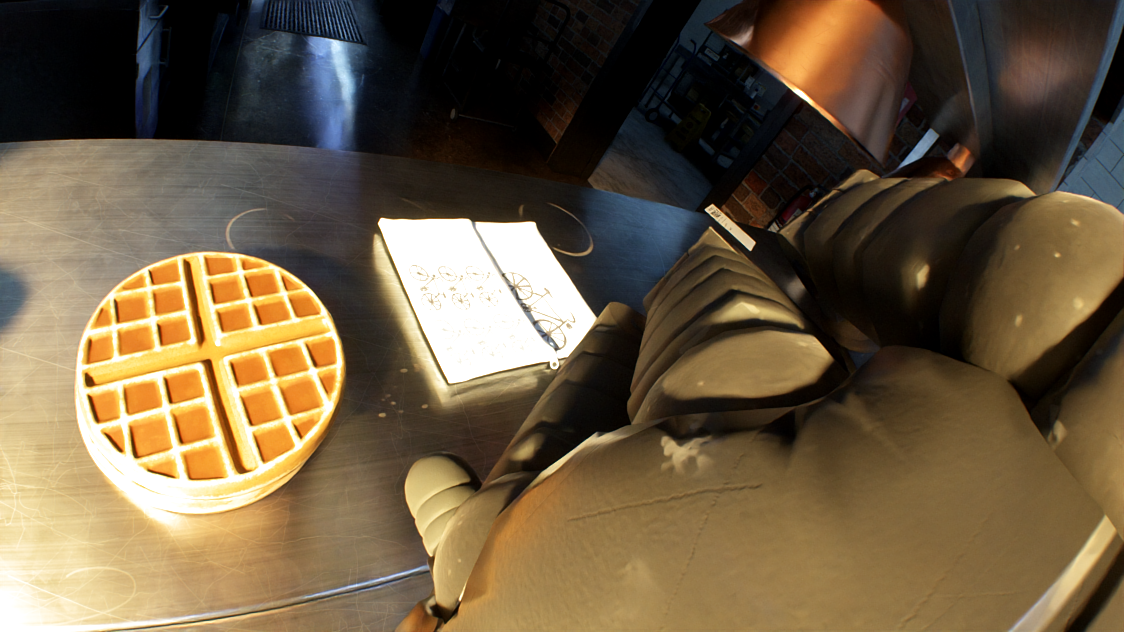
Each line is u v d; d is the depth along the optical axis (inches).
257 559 8.39
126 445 7.07
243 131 74.53
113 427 7.11
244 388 9.30
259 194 15.41
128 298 8.98
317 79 99.55
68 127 38.80
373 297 14.94
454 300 15.70
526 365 16.15
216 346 9.70
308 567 8.86
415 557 10.22
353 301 14.44
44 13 27.15
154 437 7.58
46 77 32.50
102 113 40.75
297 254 14.53
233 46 94.07
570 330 17.89
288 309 11.25
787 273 37.48
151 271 9.74
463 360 14.07
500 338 15.39
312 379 10.37
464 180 22.40
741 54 270.94
